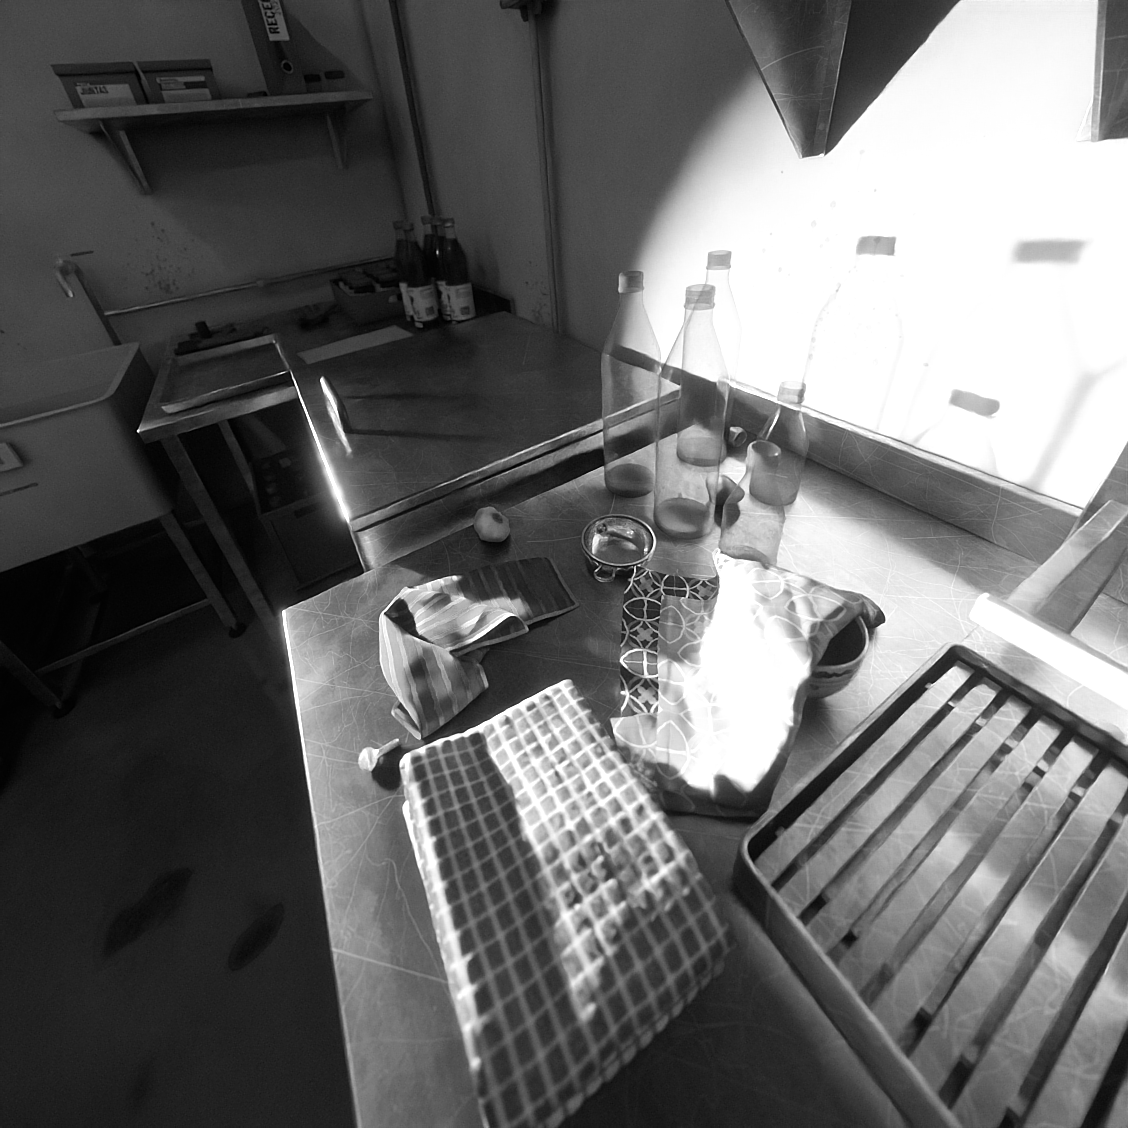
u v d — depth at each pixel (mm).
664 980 238
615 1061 241
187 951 949
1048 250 425
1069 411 447
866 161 522
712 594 500
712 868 319
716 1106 241
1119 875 273
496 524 593
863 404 609
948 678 376
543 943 251
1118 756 319
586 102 861
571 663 457
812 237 597
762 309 690
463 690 427
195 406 1107
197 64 1357
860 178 532
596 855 277
